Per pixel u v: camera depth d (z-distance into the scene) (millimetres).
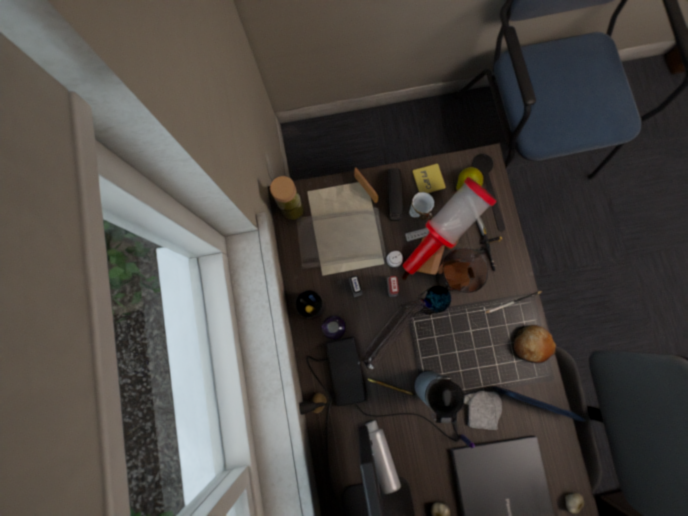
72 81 412
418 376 1196
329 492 1174
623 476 1296
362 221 1301
